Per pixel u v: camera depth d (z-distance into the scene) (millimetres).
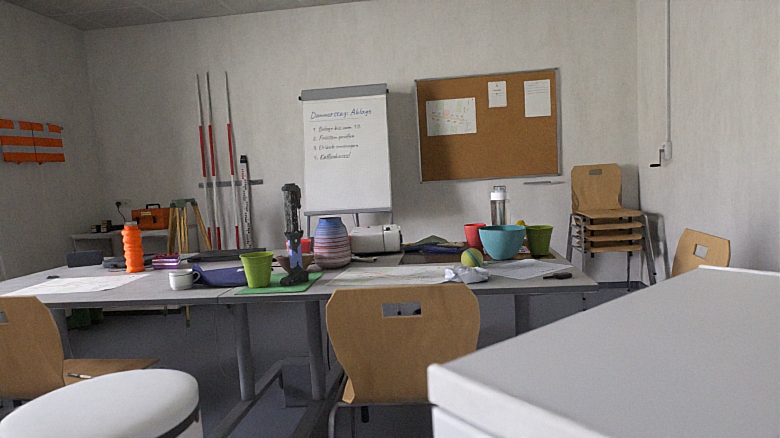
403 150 4312
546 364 643
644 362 630
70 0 3811
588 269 4239
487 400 569
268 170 4471
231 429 1929
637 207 4139
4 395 1567
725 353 643
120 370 1774
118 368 1795
